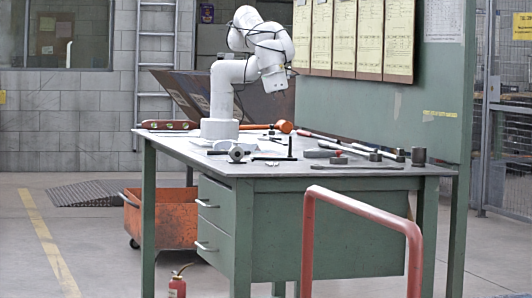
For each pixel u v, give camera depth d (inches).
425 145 124.91
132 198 237.17
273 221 113.77
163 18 402.96
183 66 407.48
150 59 402.99
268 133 160.55
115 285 207.58
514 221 306.89
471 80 117.01
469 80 116.92
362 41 141.21
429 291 118.45
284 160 121.82
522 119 458.83
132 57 400.64
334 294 206.82
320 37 157.07
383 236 118.18
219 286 210.81
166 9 402.96
